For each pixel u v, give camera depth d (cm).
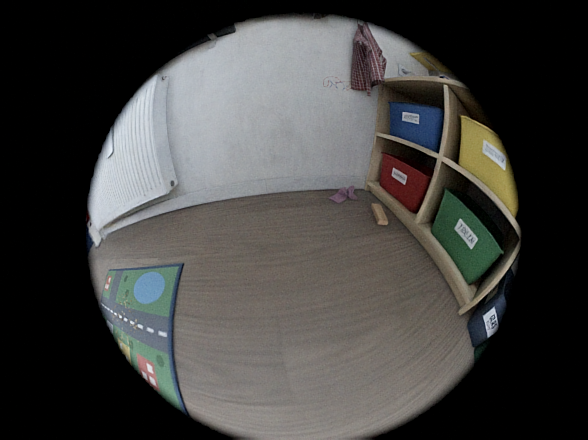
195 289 27.5
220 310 24.9
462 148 16.5
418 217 39.3
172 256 34.0
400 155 58.7
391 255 37.9
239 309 25.9
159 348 11.8
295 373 16.7
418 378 10.4
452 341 13.4
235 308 25.9
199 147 42.1
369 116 46.3
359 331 22.8
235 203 57.6
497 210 16.6
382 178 59.3
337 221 49.4
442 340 15.3
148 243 36.6
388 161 51.6
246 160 52.0
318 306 27.6
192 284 28.4
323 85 35.9
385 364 16.2
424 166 58.3
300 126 47.3
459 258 24.3
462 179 30.6
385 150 56.4
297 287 30.9
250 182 58.1
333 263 36.1
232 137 44.2
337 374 16.3
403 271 33.3
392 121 40.9
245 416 7.0
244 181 57.8
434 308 23.0
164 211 53.0
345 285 31.3
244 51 17.9
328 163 60.0
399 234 45.1
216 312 24.4
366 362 17.5
